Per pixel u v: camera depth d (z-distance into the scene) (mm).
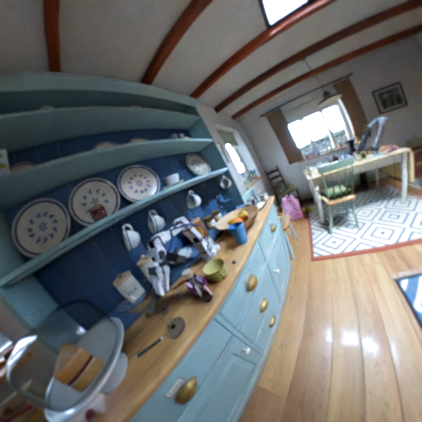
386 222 697
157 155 740
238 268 422
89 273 351
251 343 398
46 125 193
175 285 434
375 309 319
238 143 2316
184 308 323
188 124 974
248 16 302
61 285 241
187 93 1099
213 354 249
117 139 560
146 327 270
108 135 514
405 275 290
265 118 2153
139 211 624
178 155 925
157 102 700
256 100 1769
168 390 118
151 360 158
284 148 2204
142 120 613
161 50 432
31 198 205
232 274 403
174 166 876
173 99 713
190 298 362
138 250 569
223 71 836
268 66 916
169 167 840
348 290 561
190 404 120
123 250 508
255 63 848
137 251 563
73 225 345
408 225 464
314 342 413
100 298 348
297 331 545
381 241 621
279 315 720
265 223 757
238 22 351
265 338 502
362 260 658
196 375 182
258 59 787
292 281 994
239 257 481
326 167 942
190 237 526
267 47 619
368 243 723
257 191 2046
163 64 586
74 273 300
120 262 479
